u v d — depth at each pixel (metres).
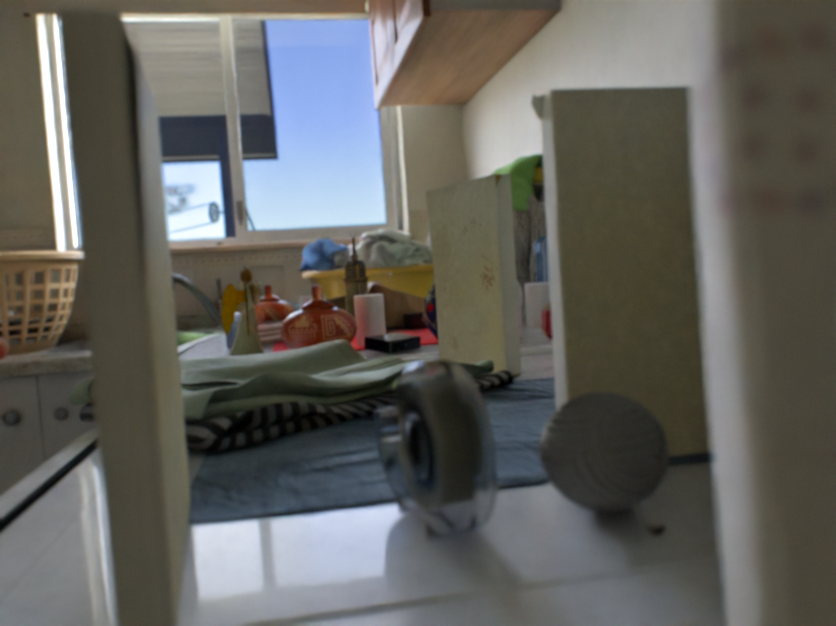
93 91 0.235
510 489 0.382
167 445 0.276
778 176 0.163
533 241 1.668
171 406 0.310
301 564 0.301
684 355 0.417
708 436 0.422
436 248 0.867
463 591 0.266
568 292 0.403
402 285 2.062
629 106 0.404
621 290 0.409
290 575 0.290
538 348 0.963
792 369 0.162
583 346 0.406
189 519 0.362
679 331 0.416
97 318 0.238
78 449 0.544
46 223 2.382
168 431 0.285
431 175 2.600
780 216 0.163
